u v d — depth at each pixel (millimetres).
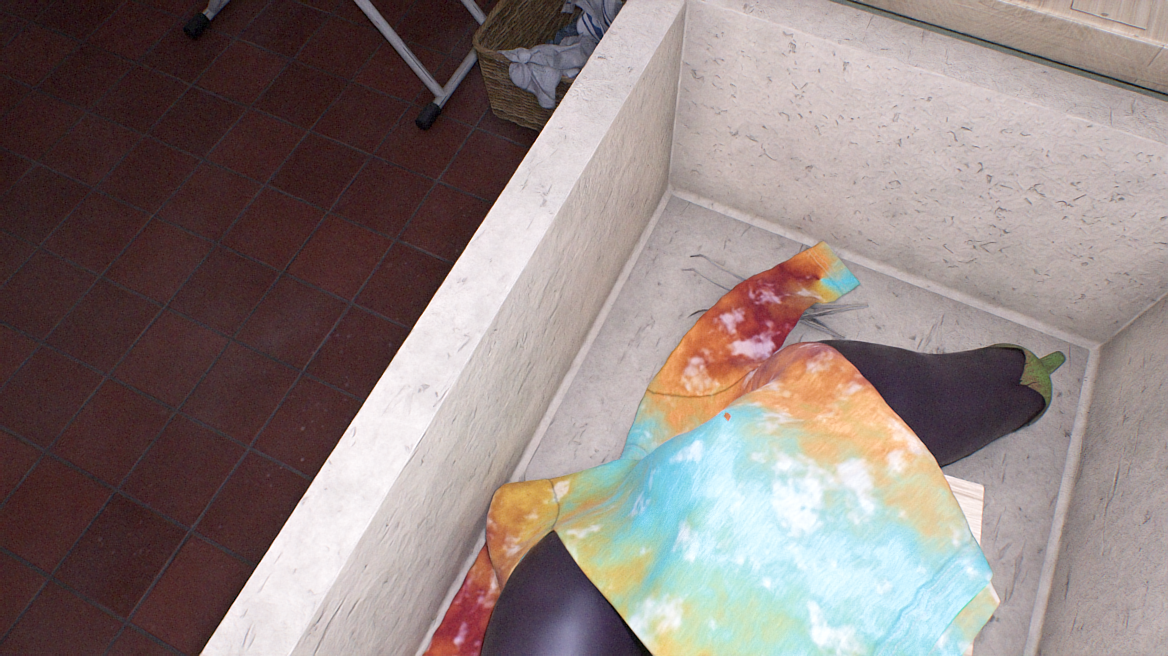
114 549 1259
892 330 685
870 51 545
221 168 1609
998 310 690
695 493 470
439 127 1648
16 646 1195
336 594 398
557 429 649
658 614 441
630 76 538
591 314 671
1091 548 549
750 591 439
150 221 1552
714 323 676
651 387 662
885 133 594
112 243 1529
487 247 477
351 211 1553
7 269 1506
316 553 395
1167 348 562
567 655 469
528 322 519
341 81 1713
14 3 1845
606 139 524
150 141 1645
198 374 1397
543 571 504
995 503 615
